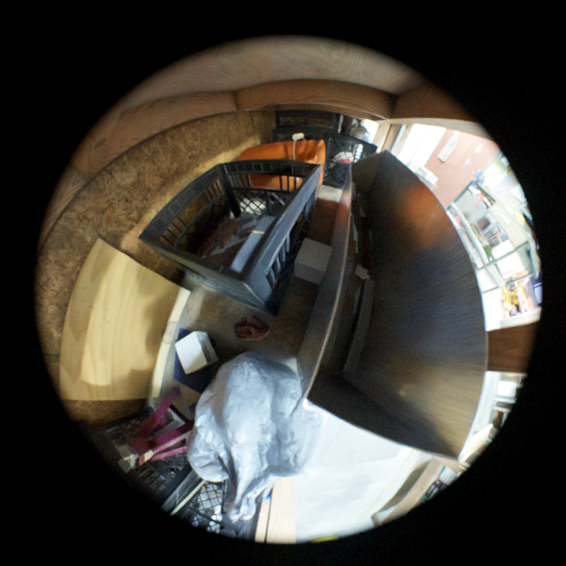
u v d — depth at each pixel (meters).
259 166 0.249
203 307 0.384
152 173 0.154
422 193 0.113
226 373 0.196
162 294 0.298
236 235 0.390
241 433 0.107
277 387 0.194
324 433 0.422
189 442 0.100
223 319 0.371
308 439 0.118
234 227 0.368
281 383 0.204
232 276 0.109
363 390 0.158
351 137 0.304
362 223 0.334
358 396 0.139
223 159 0.354
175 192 0.261
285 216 0.142
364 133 0.266
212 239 0.357
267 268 0.155
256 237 0.284
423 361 0.081
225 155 0.348
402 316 0.147
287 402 0.169
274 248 0.151
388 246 0.233
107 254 0.121
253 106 0.183
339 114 0.219
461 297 0.056
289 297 0.391
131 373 0.176
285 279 0.314
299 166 0.225
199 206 0.388
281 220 0.136
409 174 0.138
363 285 0.250
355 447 0.352
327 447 0.378
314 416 0.157
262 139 0.462
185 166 0.236
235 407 0.138
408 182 0.147
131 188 0.123
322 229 0.484
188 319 0.370
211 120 0.178
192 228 0.406
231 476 0.058
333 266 0.253
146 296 0.247
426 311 0.102
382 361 0.152
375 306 0.238
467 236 1.064
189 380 0.293
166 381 0.283
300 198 0.168
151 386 0.233
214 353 0.326
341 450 0.356
